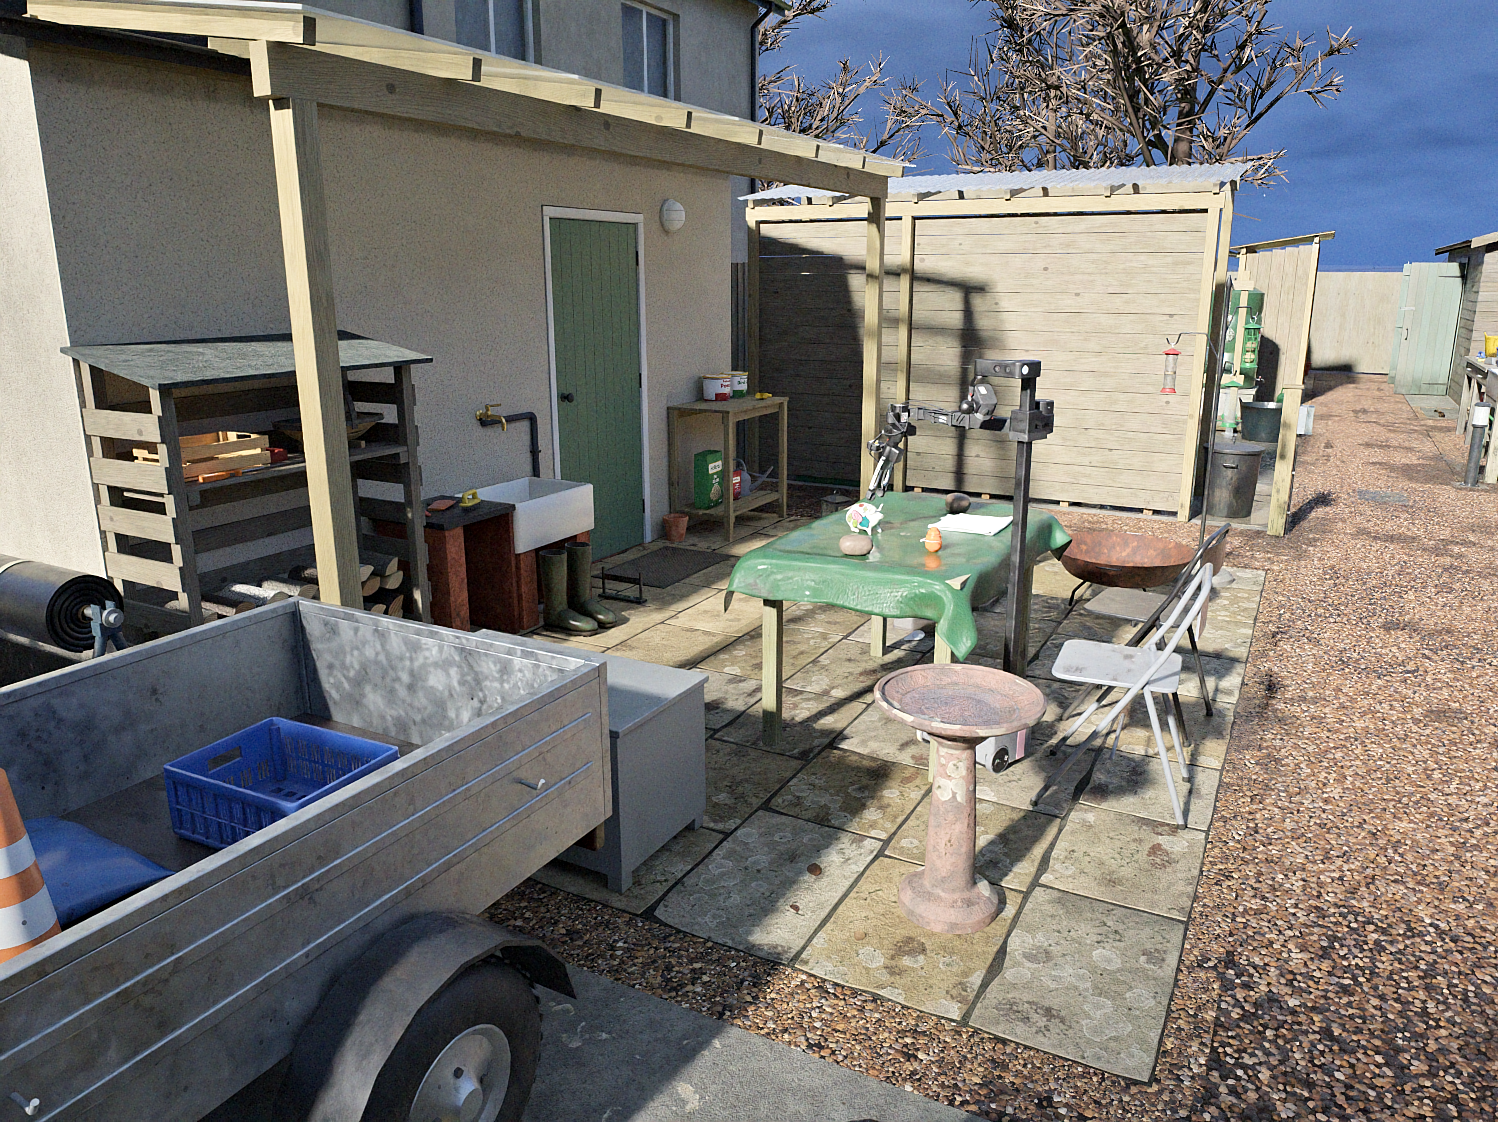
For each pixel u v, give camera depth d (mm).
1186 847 3150
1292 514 7599
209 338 3954
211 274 3937
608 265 6113
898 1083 2232
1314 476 9031
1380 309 18361
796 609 5434
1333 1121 2108
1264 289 14014
